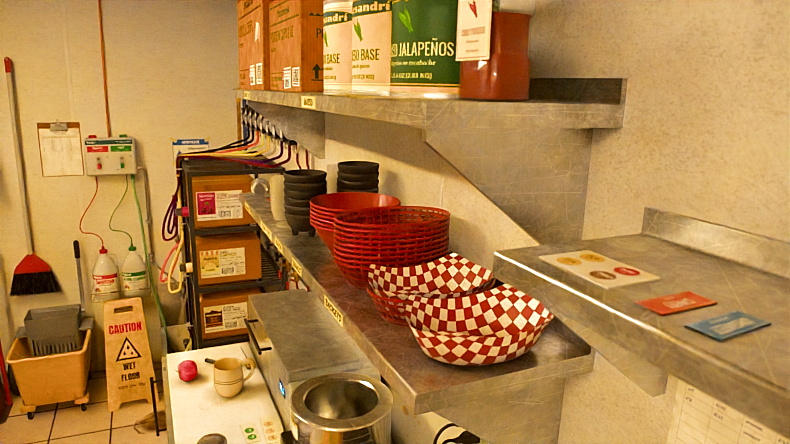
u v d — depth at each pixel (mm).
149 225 3417
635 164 711
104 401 3182
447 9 725
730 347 383
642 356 427
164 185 3431
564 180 774
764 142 553
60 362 2915
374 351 806
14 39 2929
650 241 661
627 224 731
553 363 772
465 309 863
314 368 1507
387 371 765
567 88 803
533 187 755
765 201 556
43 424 2929
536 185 756
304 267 1160
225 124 3499
